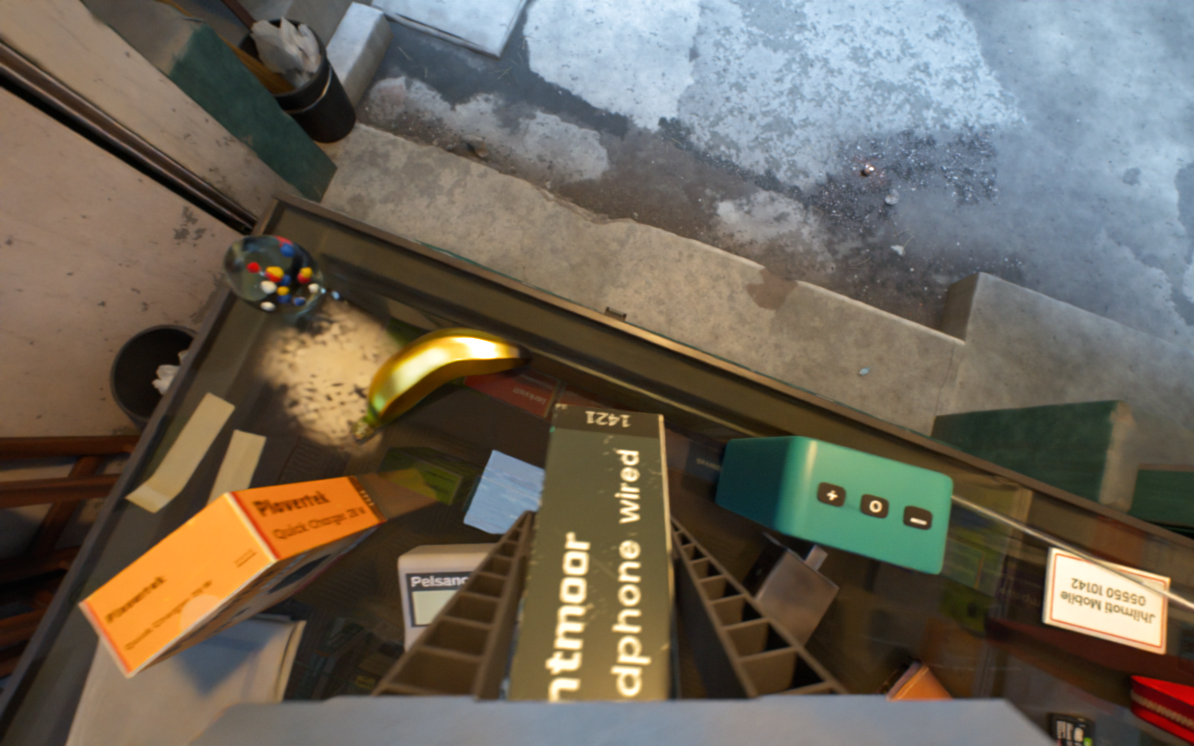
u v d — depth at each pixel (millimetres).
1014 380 1464
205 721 283
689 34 1770
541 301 337
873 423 332
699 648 107
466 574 275
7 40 715
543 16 1758
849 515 205
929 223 1690
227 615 216
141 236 968
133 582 195
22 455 866
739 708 53
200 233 1088
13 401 860
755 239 1649
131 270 973
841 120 1738
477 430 321
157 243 1004
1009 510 326
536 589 124
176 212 1019
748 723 51
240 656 289
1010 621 314
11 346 829
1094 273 1680
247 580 197
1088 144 1762
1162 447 918
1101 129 1773
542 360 330
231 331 325
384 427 319
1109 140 1767
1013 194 1722
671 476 321
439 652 85
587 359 332
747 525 318
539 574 127
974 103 1770
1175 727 276
